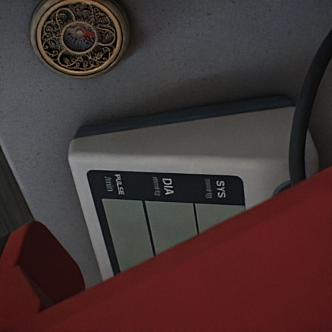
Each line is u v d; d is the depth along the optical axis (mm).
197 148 315
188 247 69
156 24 320
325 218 59
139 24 319
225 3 316
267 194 312
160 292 64
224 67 337
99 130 340
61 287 123
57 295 120
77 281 129
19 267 110
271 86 346
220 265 62
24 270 114
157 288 65
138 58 330
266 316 53
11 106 341
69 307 72
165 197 326
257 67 338
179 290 62
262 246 61
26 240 120
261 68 339
